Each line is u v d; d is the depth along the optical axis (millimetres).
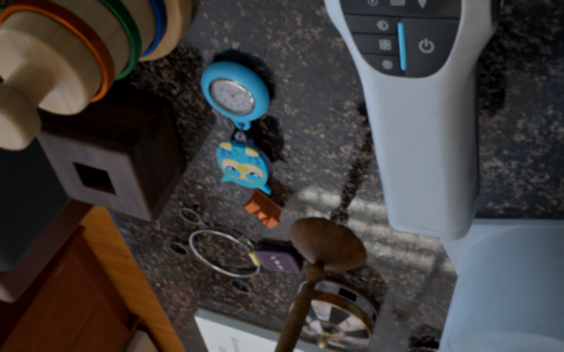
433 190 330
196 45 405
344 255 498
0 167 540
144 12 362
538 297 372
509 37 321
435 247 466
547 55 320
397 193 342
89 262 2632
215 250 590
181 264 636
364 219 473
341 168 441
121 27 352
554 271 379
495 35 323
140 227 611
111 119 446
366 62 284
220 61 403
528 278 382
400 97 290
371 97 298
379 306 556
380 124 308
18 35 327
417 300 526
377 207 457
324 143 428
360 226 481
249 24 377
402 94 289
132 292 2797
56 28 331
